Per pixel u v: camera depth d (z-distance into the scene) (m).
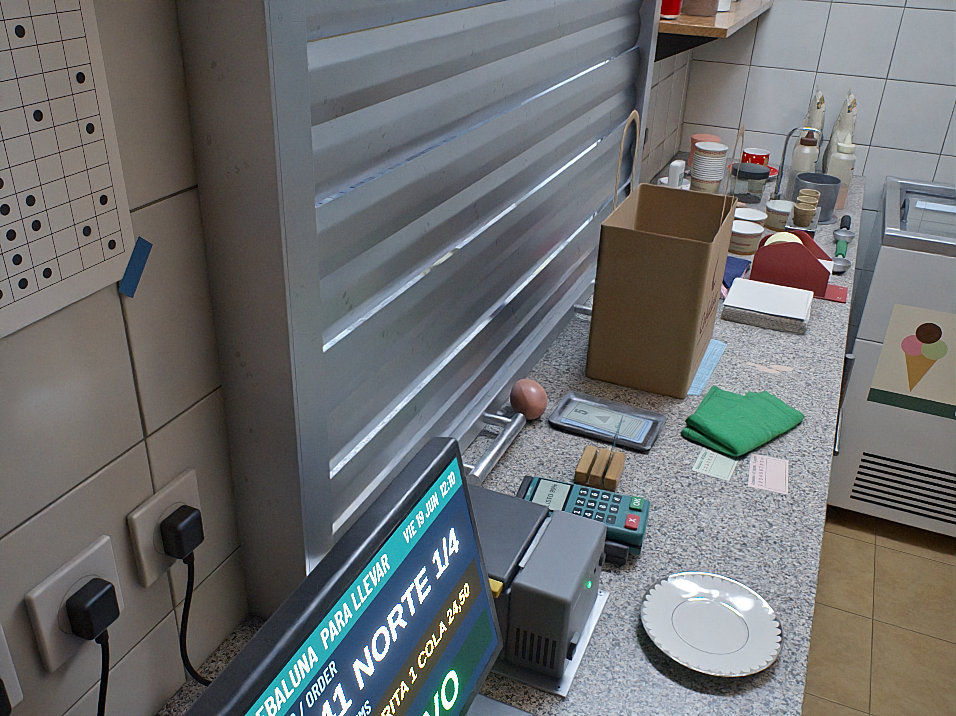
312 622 0.550
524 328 1.509
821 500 1.222
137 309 0.722
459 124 1.128
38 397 0.647
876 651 2.199
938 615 2.321
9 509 0.644
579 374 1.523
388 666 0.630
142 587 0.808
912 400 2.377
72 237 0.638
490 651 0.788
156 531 0.791
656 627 0.973
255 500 0.902
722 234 1.442
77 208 0.637
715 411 1.406
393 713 0.636
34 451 0.654
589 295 1.805
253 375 0.825
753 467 1.287
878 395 2.409
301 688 0.538
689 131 2.918
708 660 0.936
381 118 0.935
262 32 0.664
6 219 0.583
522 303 1.452
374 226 0.951
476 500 1.000
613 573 1.072
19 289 0.605
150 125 0.691
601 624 0.995
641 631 0.988
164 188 0.721
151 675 0.851
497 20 1.163
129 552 0.780
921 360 2.322
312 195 0.771
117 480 0.745
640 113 1.925
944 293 2.228
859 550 2.547
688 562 1.095
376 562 0.616
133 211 0.697
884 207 2.458
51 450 0.669
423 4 0.985
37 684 0.710
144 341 0.738
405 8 0.950
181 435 0.812
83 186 0.637
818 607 2.331
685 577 1.045
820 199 2.288
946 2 2.480
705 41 2.015
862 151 2.732
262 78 0.681
